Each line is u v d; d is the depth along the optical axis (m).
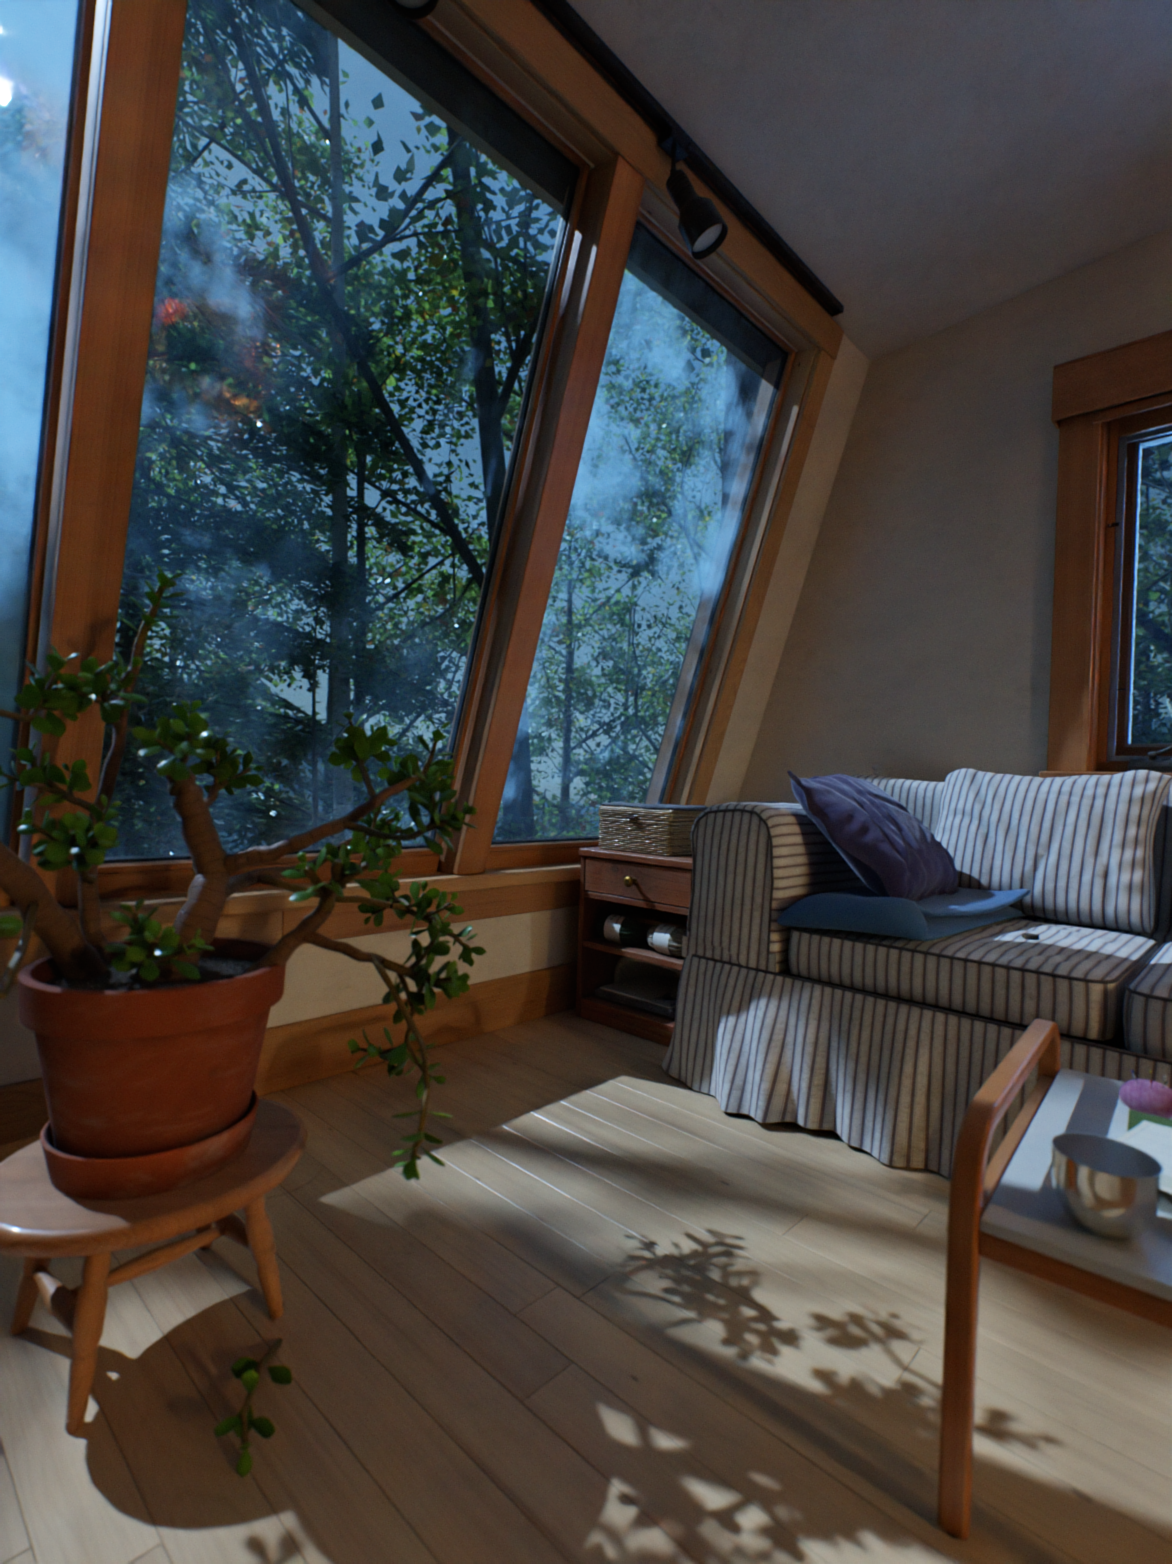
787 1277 1.066
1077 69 1.543
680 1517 0.712
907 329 2.357
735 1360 0.909
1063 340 2.131
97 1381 0.846
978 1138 0.716
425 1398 0.838
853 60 1.513
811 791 1.702
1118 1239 0.661
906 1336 0.958
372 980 1.806
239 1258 1.068
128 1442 0.771
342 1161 1.344
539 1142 1.439
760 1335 0.951
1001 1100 0.768
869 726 2.498
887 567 2.467
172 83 1.080
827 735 2.600
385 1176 1.299
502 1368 0.884
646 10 1.411
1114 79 1.566
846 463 2.571
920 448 2.400
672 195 1.656
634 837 2.125
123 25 1.027
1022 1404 0.857
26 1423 0.790
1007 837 1.856
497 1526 0.697
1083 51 1.507
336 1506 0.711
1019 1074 0.842
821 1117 1.505
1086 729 2.059
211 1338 0.916
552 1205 1.227
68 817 0.869
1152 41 1.490
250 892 1.577
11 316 1.117
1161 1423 0.837
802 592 2.675
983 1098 0.769
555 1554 0.674
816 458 2.487
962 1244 0.698
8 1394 0.825
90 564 1.197
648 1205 1.236
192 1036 0.843
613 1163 1.369
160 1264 0.935
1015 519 2.208
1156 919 1.780
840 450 2.568
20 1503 0.704
